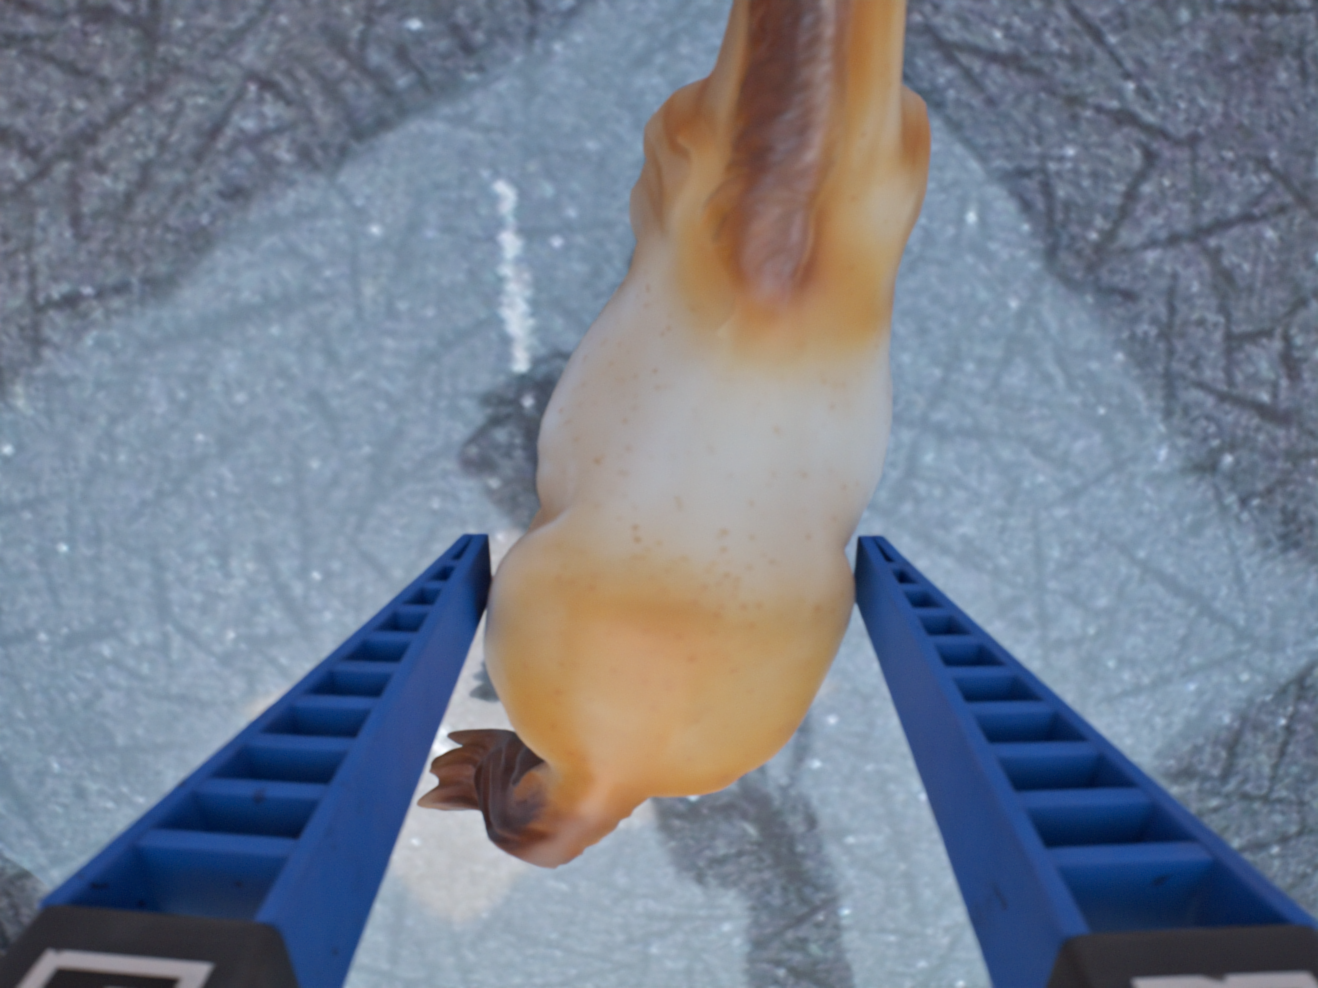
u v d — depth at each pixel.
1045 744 0.090
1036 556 0.256
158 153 0.233
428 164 0.236
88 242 0.236
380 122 0.234
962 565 0.256
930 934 0.275
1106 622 0.260
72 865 0.265
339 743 0.092
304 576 0.252
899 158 0.120
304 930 0.071
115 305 0.239
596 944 0.272
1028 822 0.078
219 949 0.064
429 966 0.273
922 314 0.245
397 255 0.239
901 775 0.266
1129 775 0.084
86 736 0.258
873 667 0.260
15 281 0.237
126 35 0.228
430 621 0.120
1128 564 0.258
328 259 0.239
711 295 0.124
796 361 0.125
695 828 0.267
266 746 0.091
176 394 0.243
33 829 0.263
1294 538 0.258
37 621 0.252
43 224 0.235
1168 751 0.267
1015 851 0.076
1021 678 0.104
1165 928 0.075
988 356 0.247
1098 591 0.259
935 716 0.102
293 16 0.228
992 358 0.247
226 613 0.253
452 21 0.230
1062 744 0.090
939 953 0.276
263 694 0.257
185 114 0.232
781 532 0.127
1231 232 0.243
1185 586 0.259
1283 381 0.250
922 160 0.131
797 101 0.104
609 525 0.126
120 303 0.239
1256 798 0.271
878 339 0.133
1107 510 0.255
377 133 0.234
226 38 0.229
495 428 0.247
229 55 0.229
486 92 0.233
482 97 0.233
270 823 0.084
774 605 0.126
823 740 0.263
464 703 0.259
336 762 0.091
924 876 0.272
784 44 0.101
